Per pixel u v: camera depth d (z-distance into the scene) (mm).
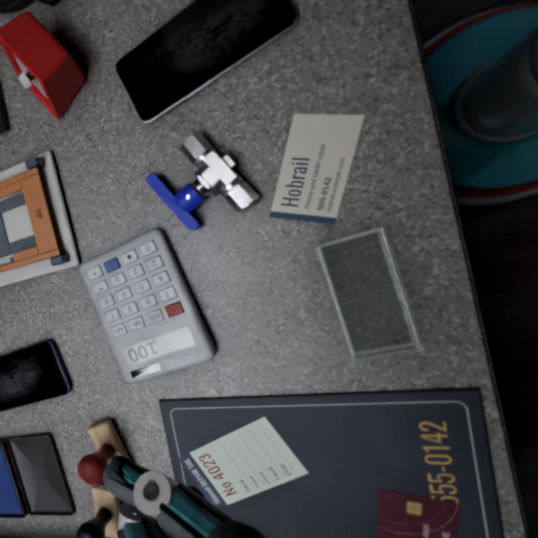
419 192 341
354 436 387
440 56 874
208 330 437
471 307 337
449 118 882
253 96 385
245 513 446
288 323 401
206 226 422
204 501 106
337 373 389
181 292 429
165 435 479
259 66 379
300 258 388
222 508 457
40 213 483
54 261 480
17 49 411
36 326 538
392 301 361
